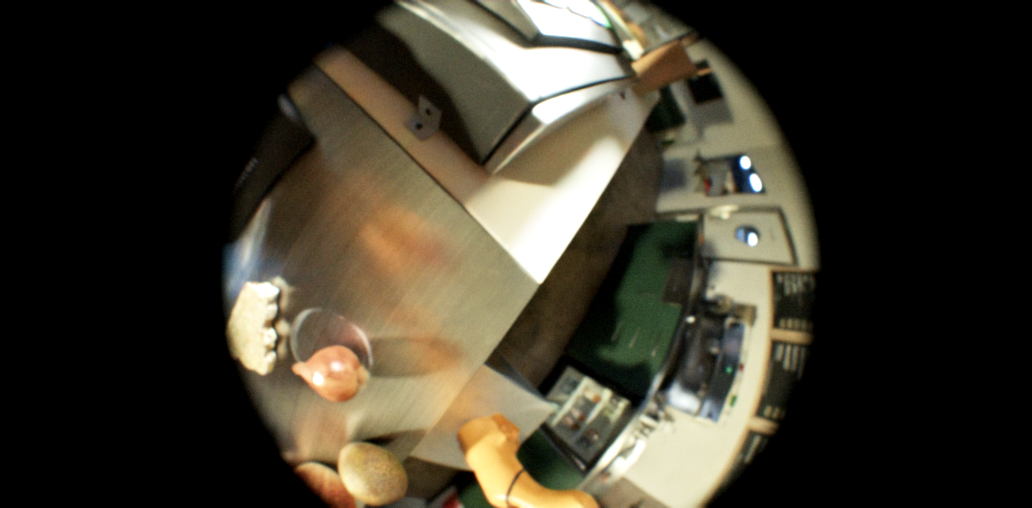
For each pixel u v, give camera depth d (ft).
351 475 0.182
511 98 0.254
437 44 0.166
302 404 0.243
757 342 1.996
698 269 3.588
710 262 3.950
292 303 0.267
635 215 6.824
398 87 0.315
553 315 4.723
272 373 0.187
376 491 0.184
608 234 5.734
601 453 2.276
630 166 6.568
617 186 5.952
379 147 0.367
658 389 2.586
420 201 0.464
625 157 6.329
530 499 0.574
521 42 0.206
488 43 0.175
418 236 0.474
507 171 0.595
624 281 4.890
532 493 0.623
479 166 0.541
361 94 0.275
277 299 0.232
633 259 5.100
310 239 0.295
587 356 4.158
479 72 0.219
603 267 5.704
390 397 0.440
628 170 6.451
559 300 4.780
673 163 9.227
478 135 0.394
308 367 0.222
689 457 1.717
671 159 9.360
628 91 1.157
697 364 2.615
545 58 0.243
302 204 0.263
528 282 0.683
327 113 0.230
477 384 1.277
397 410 0.450
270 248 0.209
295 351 0.262
